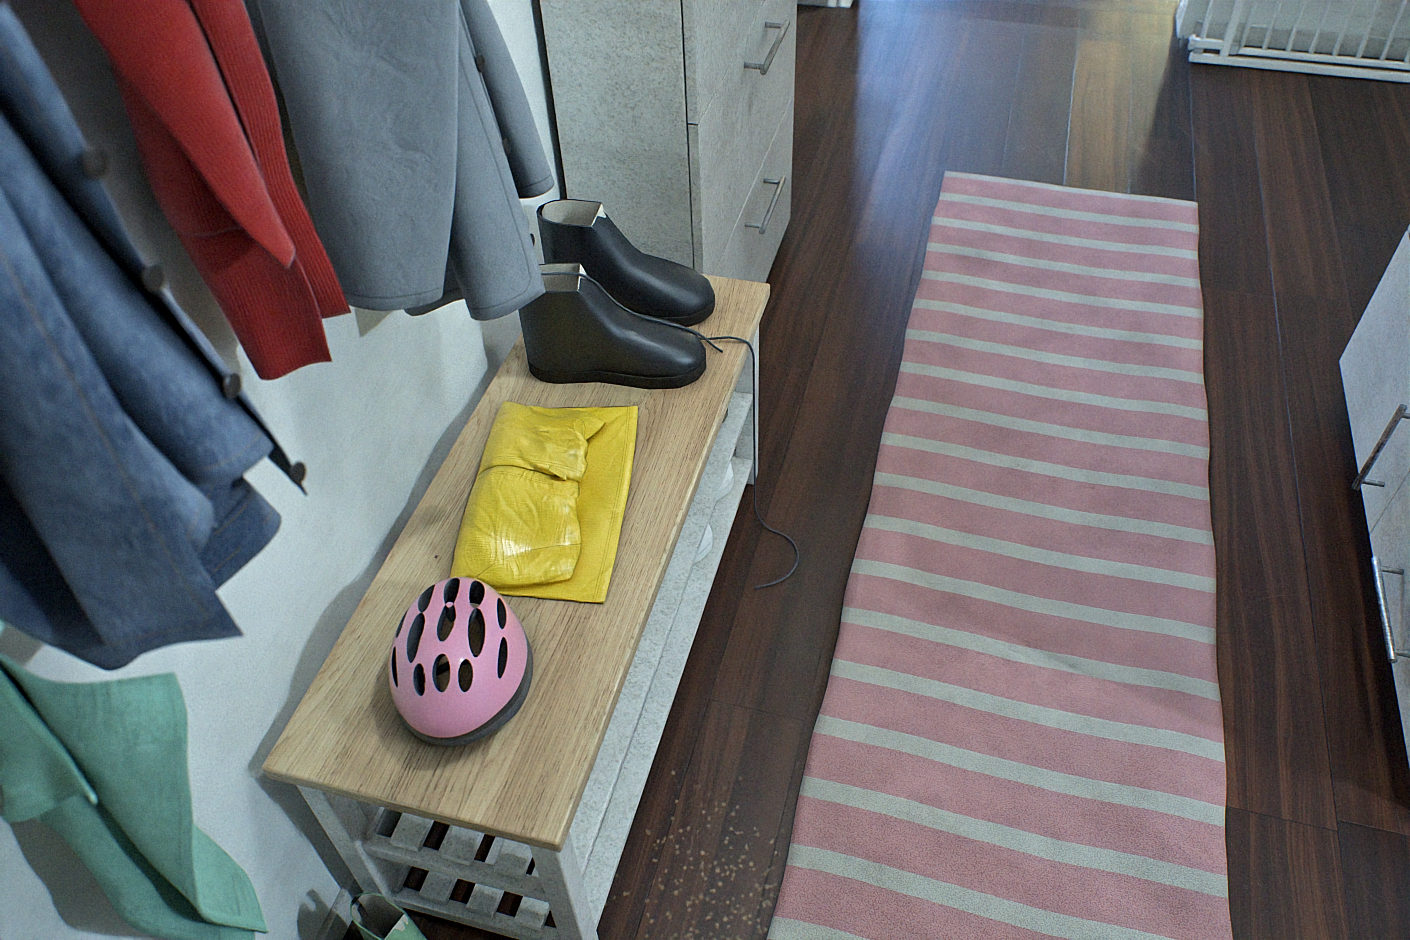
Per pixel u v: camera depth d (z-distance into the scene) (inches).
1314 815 64.96
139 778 33.34
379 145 41.55
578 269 63.51
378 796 48.17
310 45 38.71
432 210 43.83
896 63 128.94
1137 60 127.98
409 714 48.10
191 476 29.39
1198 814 64.76
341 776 48.85
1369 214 106.03
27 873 38.04
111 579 28.76
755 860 63.95
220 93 32.95
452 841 55.31
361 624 54.44
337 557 54.54
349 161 41.38
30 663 36.52
